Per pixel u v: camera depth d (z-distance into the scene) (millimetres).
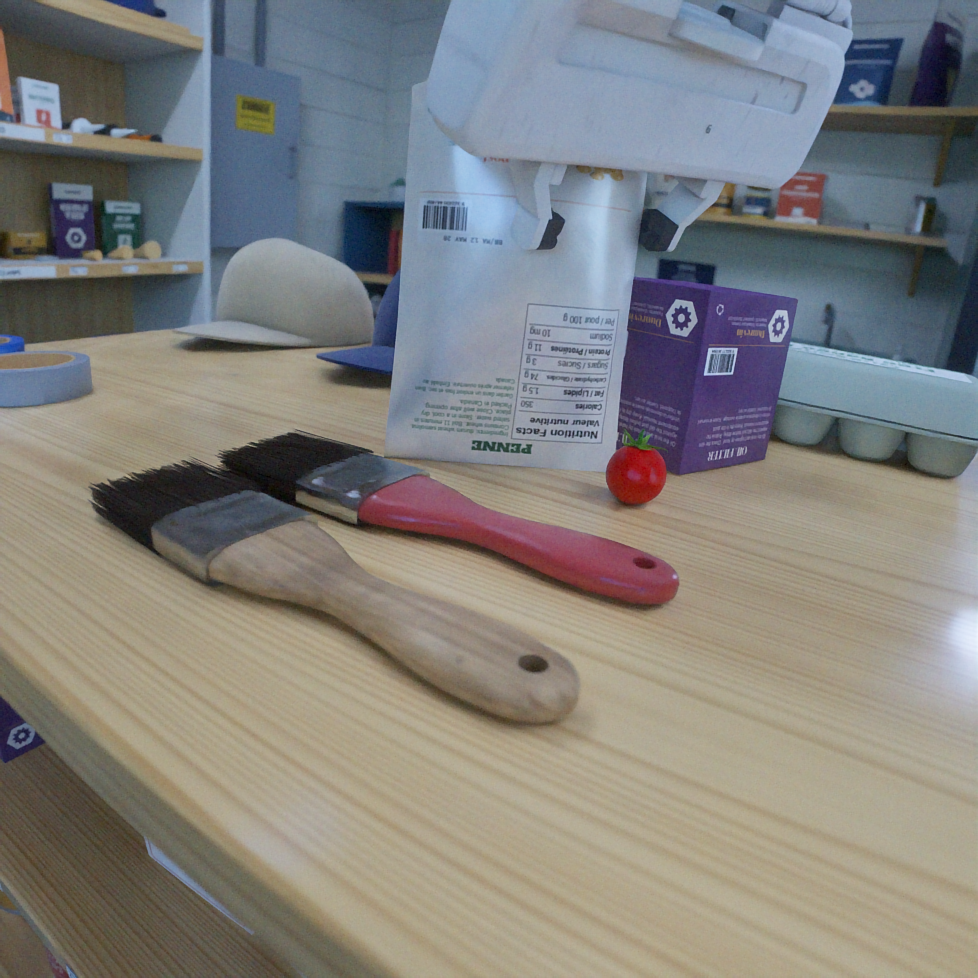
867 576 284
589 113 243
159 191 1771
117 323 1953
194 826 139
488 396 355
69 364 453
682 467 393
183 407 453
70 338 1842
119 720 163
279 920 129
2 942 622
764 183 321
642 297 395
